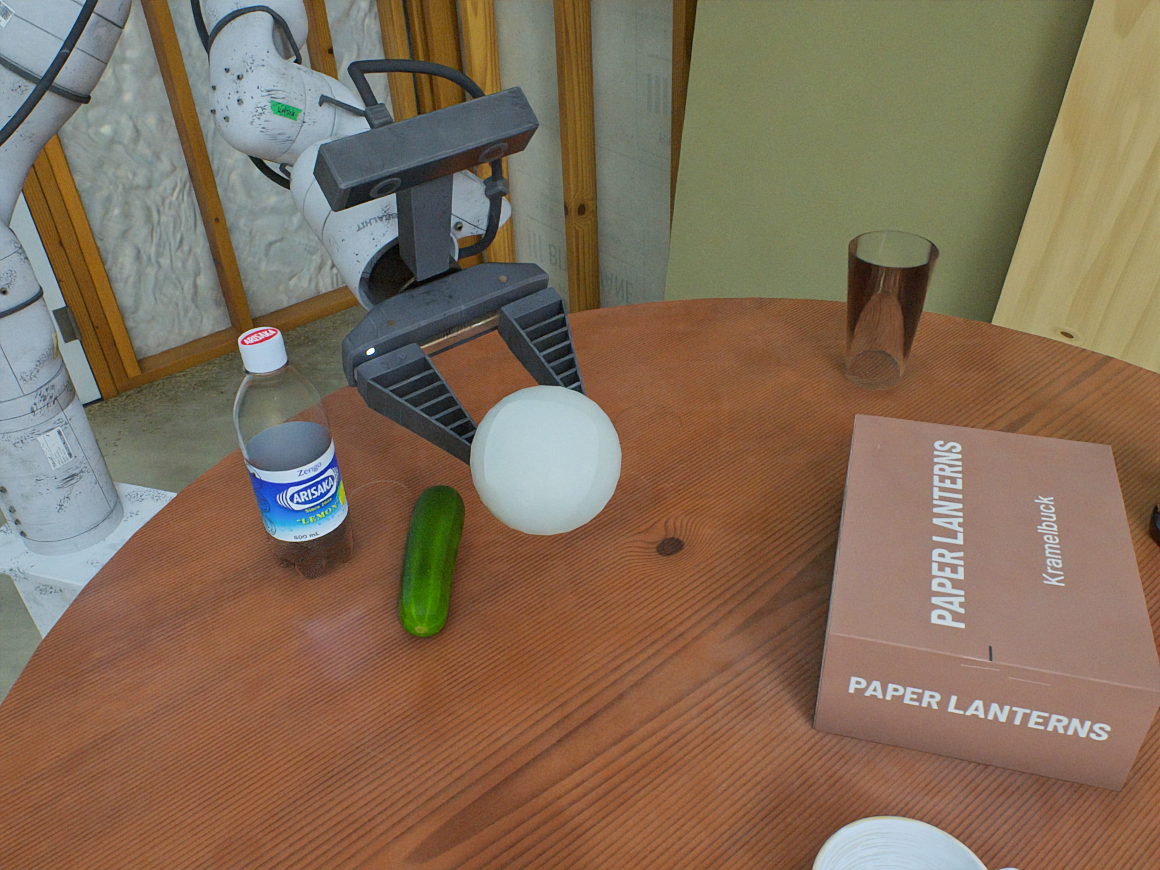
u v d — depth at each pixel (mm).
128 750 713
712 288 1945
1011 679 626
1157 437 971
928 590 674
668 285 2038
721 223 1877
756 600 812
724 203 1857
